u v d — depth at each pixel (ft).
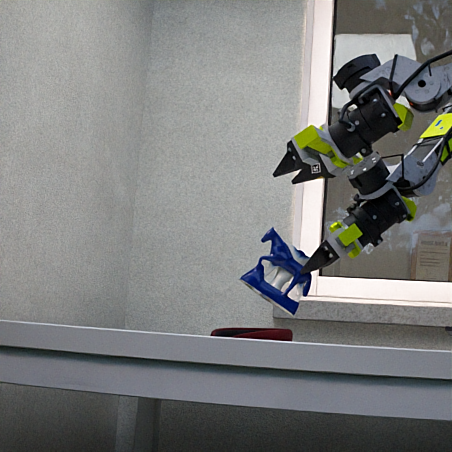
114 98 7.786
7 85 6.058
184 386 3.727
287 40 8.197
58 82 6.776
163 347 3.735
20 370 3.900
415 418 3.501
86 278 7.398
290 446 7.706
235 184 8.130
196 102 8.320
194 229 8.163
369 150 4.713
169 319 8.106
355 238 4.943
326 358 3.579
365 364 3.541
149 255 8.229
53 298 6.847
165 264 8.182
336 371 3.563
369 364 3.538
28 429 6.506
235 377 3.684
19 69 6.202
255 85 8.210
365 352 3.548
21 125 6.274
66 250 7.032
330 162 4.932
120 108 7.920
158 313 8.137
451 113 5.672
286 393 3.629
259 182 8.081
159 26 8.512
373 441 7.549
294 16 8.213
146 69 8.454
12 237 6.222
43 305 6.695
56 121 6.779
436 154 5.396
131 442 8.036
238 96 8.234
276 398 3.635
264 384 3.654
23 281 6.392
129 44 8.040
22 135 6.295
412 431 7.485
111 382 3.800
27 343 3.874
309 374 3.618
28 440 6.507
